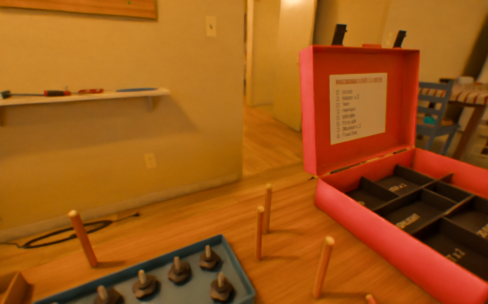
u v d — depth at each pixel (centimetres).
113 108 128.1
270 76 477.9
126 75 124.8
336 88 45.5
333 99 45.6
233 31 143.2
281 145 271.1
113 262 31.6
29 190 124.3
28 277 29.4
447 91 175.3
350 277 29.7
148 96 121.7
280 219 40.2
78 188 135.8
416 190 43.5
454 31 263.9
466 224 38.7
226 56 147.3
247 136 300.9
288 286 28.5
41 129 116.3
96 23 110.4
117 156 139.3
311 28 260.4
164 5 120.6
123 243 34.8
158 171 156.1
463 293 24.3
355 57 46.8
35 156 119.6
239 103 165.5
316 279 25.9
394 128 57.2
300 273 30.2
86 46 111.9
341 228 38.2
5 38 98.0
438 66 277.4
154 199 161.9
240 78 158.1
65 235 133.2
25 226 129.3
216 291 26.2
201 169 172.2
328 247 23.2
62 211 136.6
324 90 44.1
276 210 42.5
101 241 129.1
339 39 40.8
